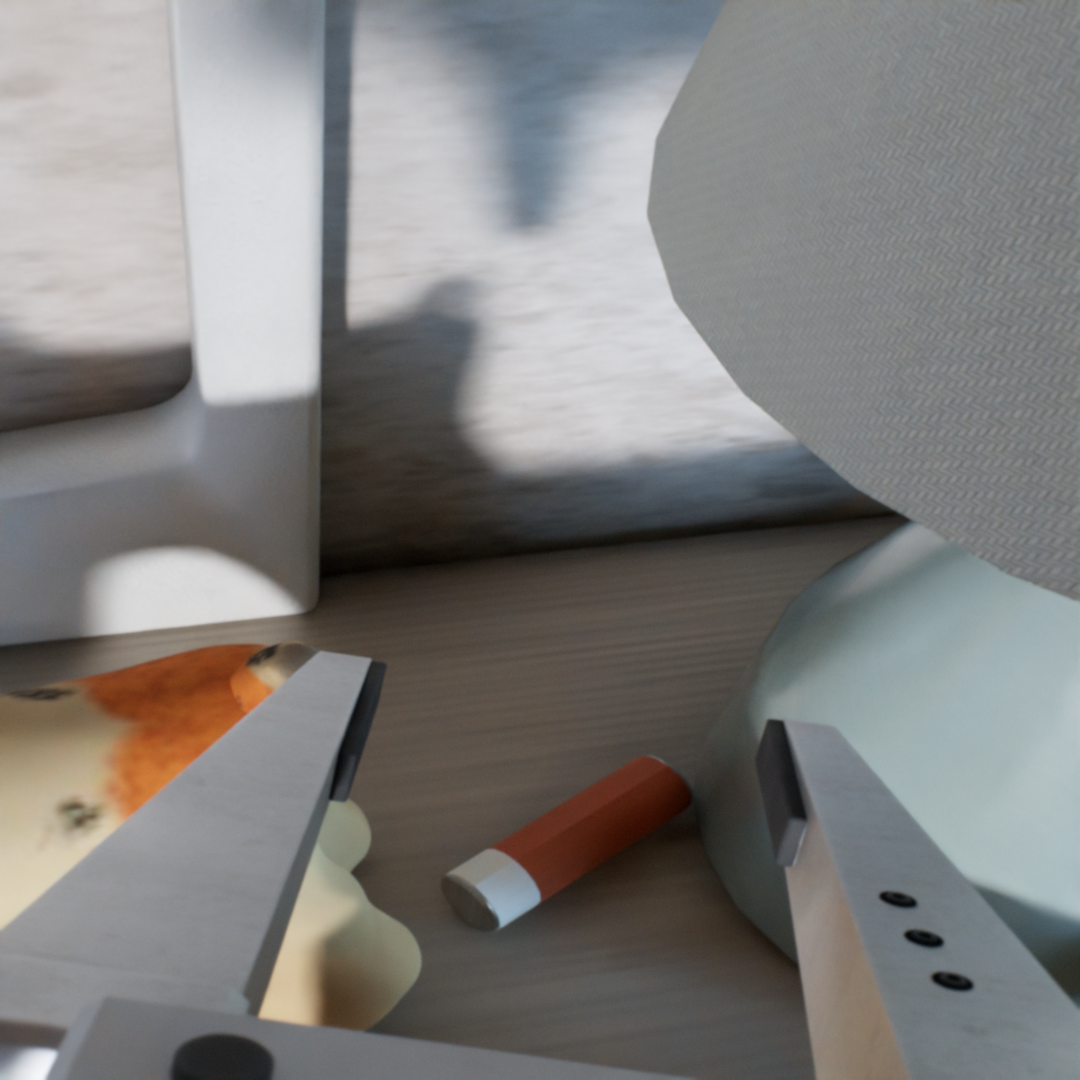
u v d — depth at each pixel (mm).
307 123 289
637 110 330
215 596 389
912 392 193
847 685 313
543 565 420
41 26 290
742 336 212
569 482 417
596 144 334
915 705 301
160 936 159
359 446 392
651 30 315
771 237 205
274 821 188
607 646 402
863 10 186
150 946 157
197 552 375
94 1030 123
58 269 333
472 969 344
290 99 285
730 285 213
